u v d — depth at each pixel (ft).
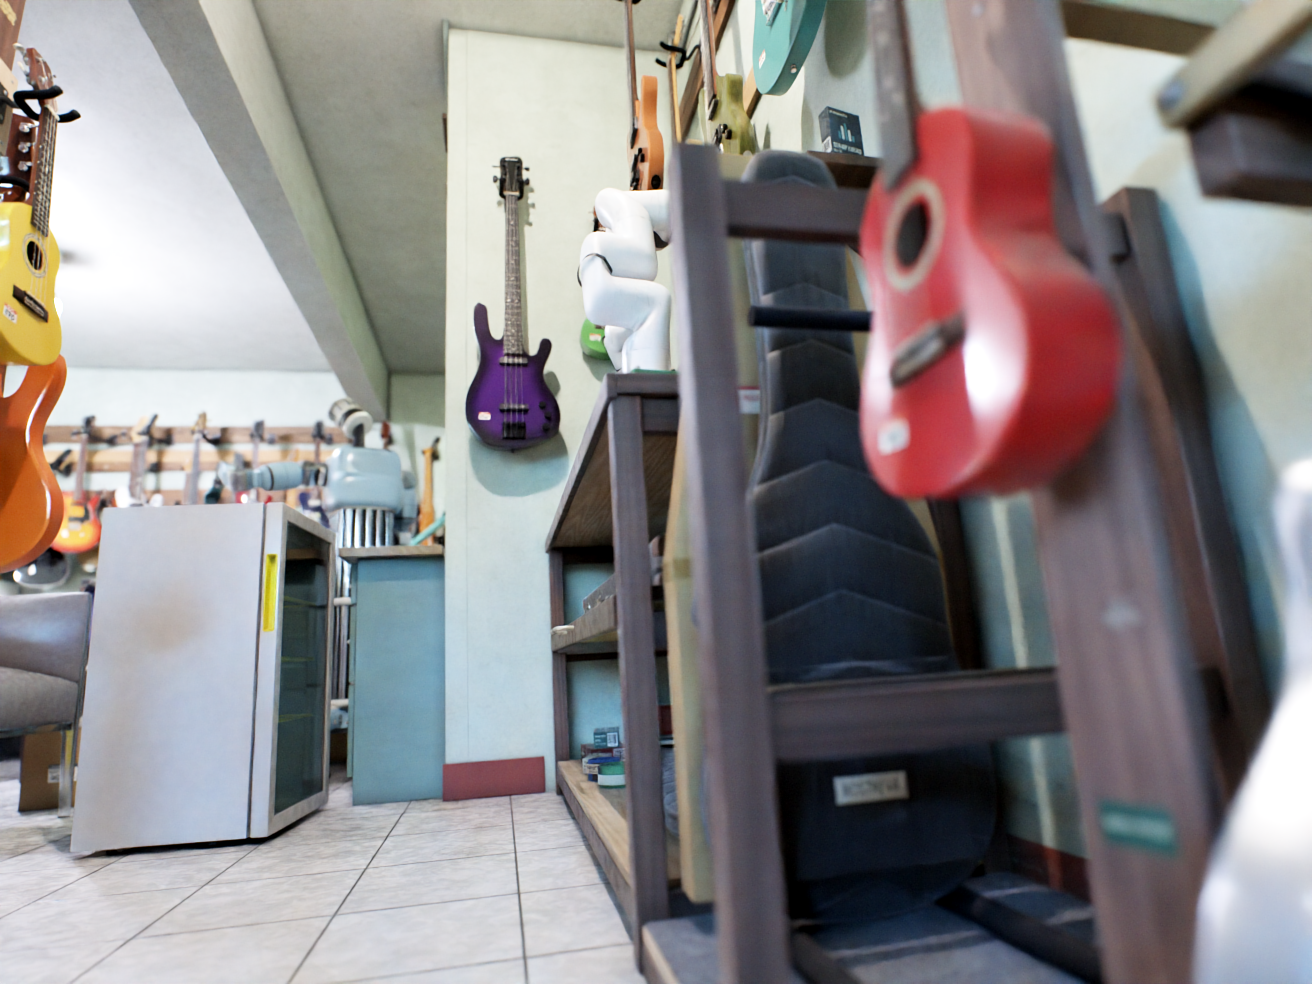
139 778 5.865
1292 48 2.174
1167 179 2.606
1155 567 1.526
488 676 7.789
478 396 7.965
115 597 6.128
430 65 9.947
